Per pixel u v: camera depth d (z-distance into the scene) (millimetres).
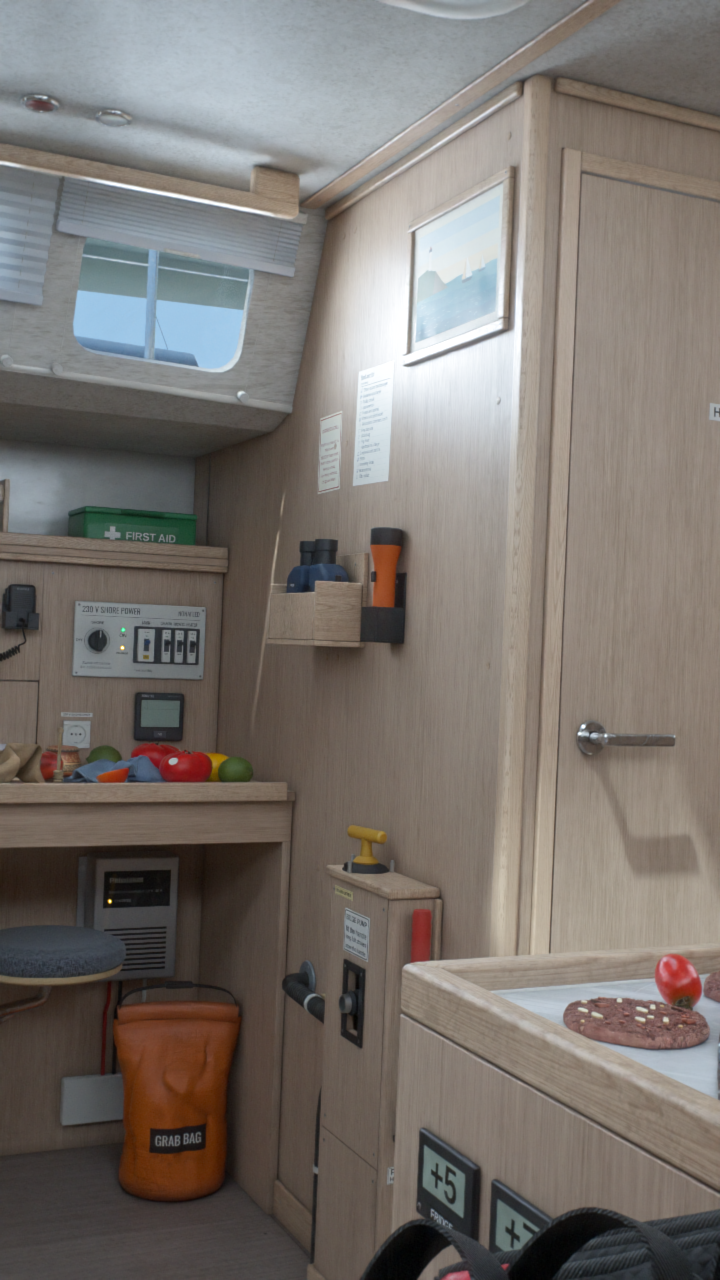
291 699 2799
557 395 2051
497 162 2129
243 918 2942
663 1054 804
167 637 3123
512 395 2052
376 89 2120
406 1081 912
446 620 2221
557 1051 754
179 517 3154
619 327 2098
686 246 2148
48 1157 3014
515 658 2030
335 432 2650
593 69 2015
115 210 2533
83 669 3054
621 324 2099
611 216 2089
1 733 2991
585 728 2073
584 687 2081
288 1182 2717
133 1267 2502
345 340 2625
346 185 2547
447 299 2251
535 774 2053
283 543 2872
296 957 2725
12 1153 3019
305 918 2692
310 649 2721
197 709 3175
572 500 2067
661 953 992
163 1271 2491
